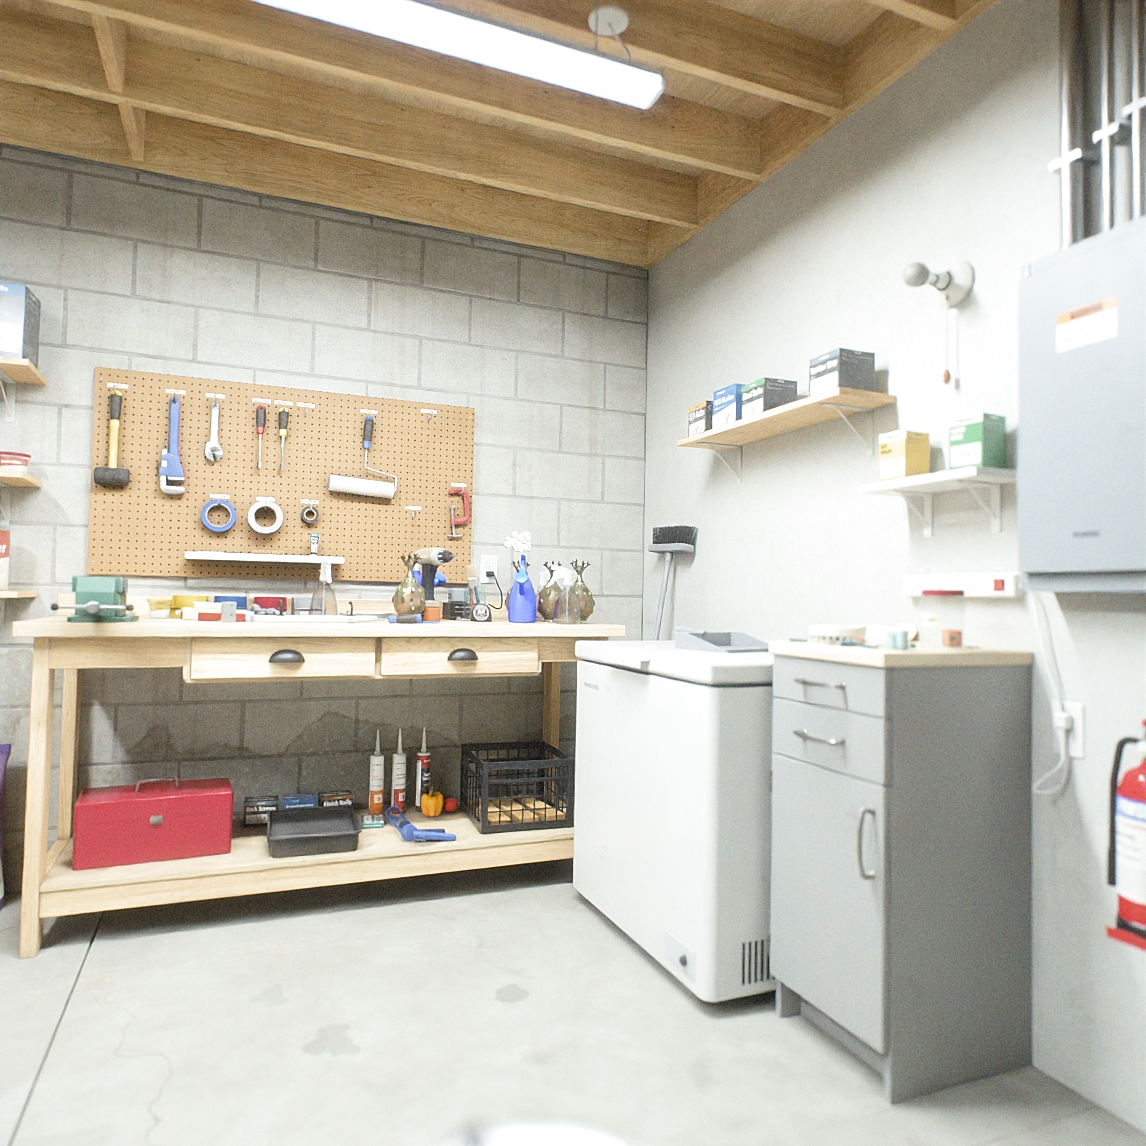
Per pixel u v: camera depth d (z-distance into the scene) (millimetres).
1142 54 1581
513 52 1846
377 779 2932
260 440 2900
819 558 2469
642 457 3543
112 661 2268
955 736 1708
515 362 3333
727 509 2941
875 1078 1706
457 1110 1572
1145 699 1575
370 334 3110
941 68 2094
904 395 2174
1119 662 1624
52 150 2691
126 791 2467
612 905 2398
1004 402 1888
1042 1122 1572
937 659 1689
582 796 2627
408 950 2270
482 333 3280
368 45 2265
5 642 2635
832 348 2446
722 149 2705
